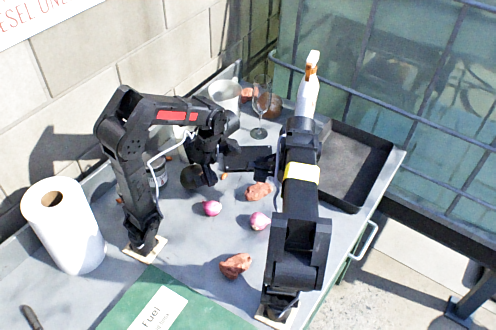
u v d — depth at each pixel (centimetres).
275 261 59.8
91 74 100.5
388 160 124.8
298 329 89.1
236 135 131.1
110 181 113.8
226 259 97.2
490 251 145.1
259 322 90.0
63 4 84.4
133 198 84.6
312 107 126.8
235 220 108.6
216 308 90.2
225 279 96.9
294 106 141.7
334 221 109.0
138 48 110.6
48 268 97.8
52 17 83.7
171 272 97.9
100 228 106.0
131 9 101.6
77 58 94.6
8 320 88.8
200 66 139.4
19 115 88.4
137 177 81.7
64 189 86.0
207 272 98.1
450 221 147.5
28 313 88.4
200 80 142.4
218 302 93.0
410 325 179.6
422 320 181.2
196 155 102.4
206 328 87.1
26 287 94.3
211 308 90.2
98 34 96.5
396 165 123.5
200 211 110.4
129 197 85.4
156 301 91.0
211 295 94.1
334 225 108.1
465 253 153.1
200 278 97.0
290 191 61.5
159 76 122.7
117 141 71.5
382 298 188.3
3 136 87.3
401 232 213.6
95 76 102.0
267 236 105.4
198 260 100.3
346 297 188.5
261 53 172.0
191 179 110.4
